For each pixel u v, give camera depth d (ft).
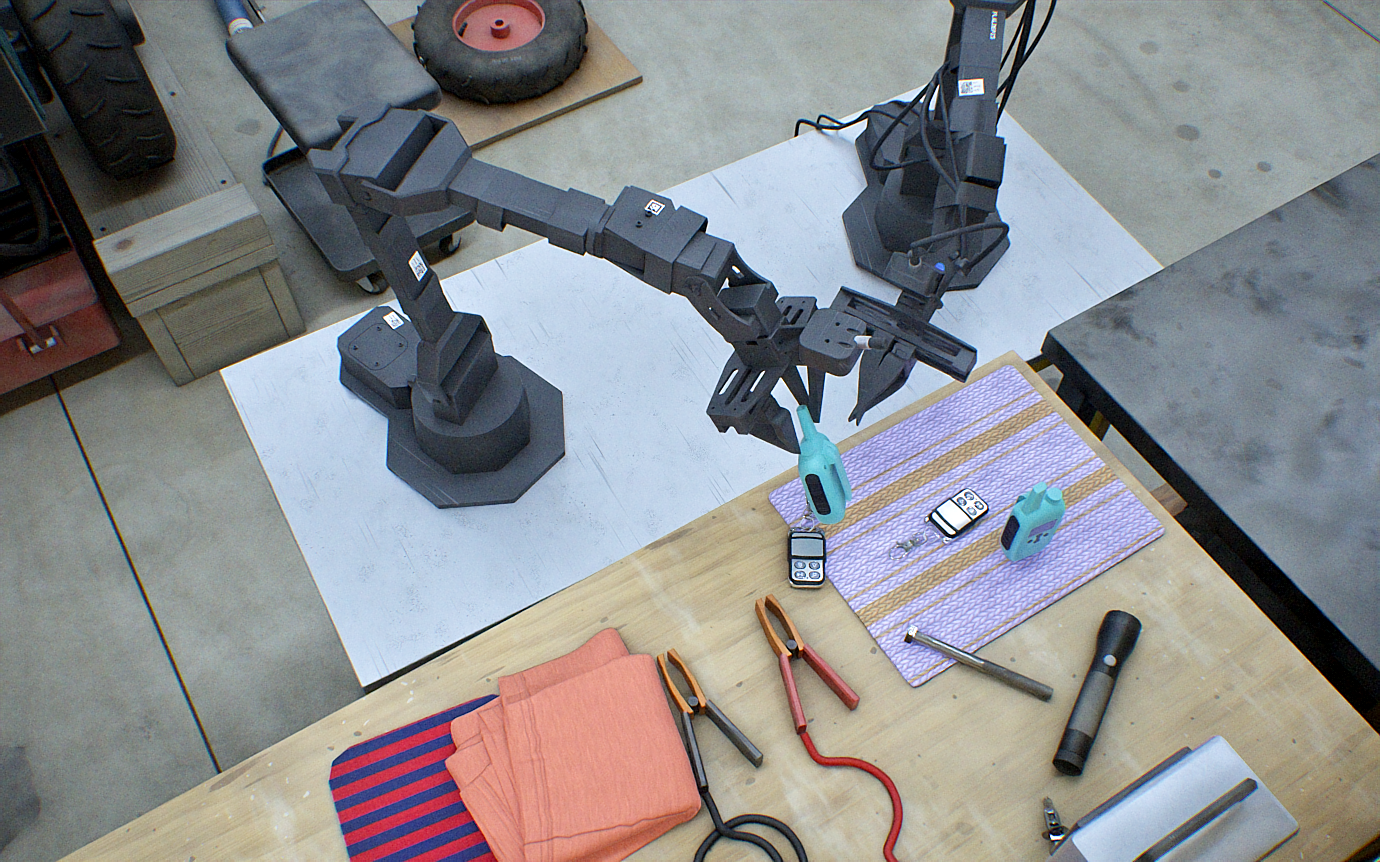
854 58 9.867
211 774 6.718
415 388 4.583
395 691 3.935
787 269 5.261
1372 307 4.812
